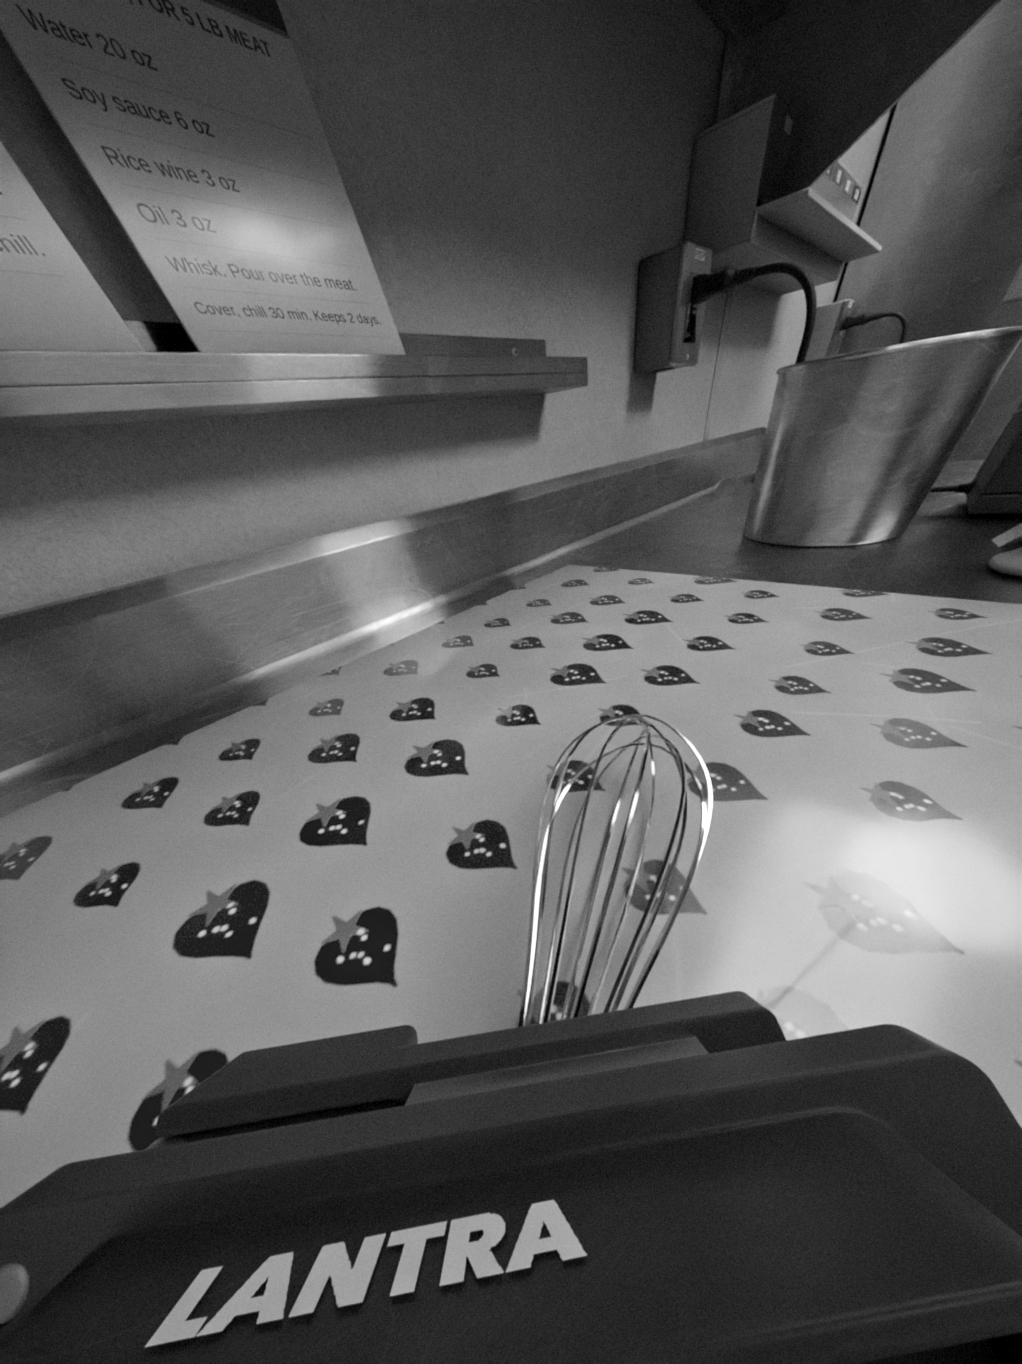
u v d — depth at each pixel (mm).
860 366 316
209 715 274
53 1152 100
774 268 410
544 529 477
